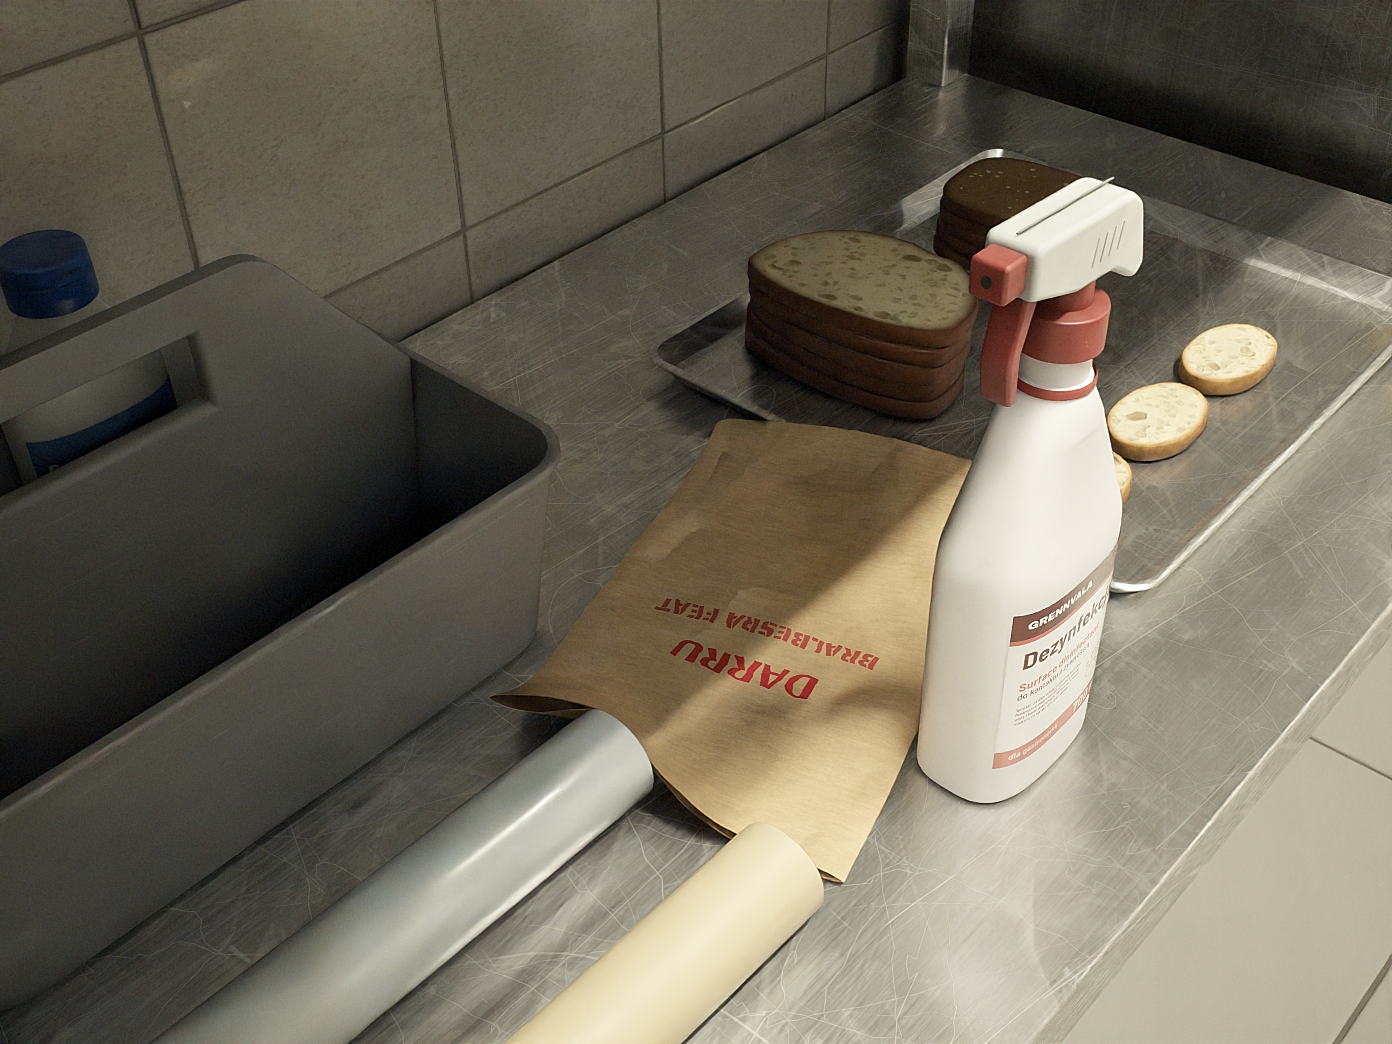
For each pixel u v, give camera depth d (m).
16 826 0.592
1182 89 1.294
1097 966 0.658
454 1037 0.634
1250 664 0.794
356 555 0.843
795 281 0.970
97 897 0.648
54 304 0.699
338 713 0.712
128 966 0.664
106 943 0.667
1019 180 1.102
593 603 0.832
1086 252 0.577
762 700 0.774
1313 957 0.858
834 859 0.695
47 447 0.726
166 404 0.765
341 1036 0.612
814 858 0.694
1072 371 0.612
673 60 1.188
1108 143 1.264
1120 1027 0.826
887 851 0.705
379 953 0.621
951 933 0.670
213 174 0.926
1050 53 1.361
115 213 0.889
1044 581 0.646
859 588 0.842
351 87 0.975
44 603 0.704
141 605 0.746
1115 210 0.582
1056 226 0.565
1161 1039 0.820
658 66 1.178
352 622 0.686
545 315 1.071
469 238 1.104
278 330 0.740
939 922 0.674
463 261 1.109
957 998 0.644
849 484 0.895
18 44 0.807
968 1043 0.628
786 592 0.841
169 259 0.928
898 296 0.953
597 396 0.993
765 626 0.815
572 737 0.702
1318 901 0.887
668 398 0.990
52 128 0.840
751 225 1.166
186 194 0.918
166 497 0.731
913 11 1.339
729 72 1.243
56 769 0.593
